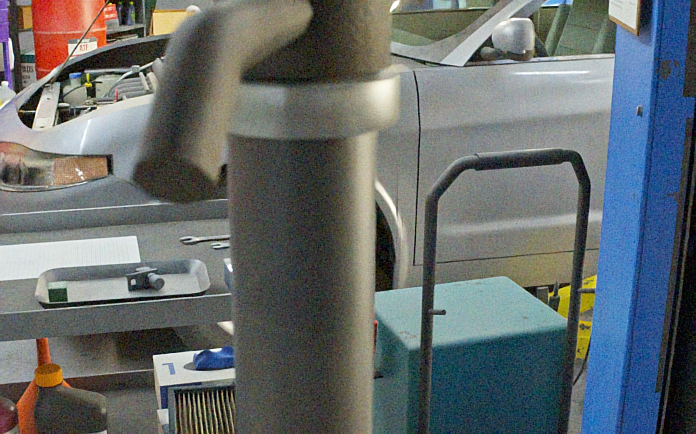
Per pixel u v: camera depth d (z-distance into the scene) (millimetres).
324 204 285
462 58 2858
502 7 2967
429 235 1578
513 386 1766
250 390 310
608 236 1371
